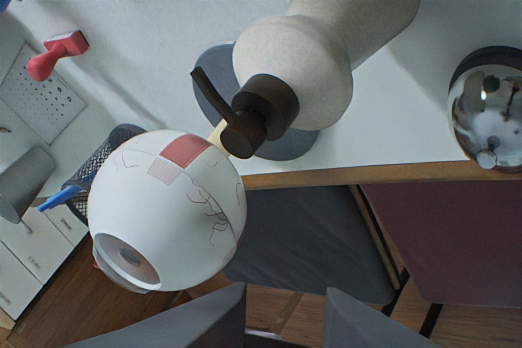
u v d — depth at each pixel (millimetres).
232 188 423
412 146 445
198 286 2812
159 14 488
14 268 2060
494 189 738
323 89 284
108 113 658
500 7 310
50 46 587
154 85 572
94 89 635
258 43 286
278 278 1269
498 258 831
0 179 790
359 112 451
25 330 2367
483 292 910
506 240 793
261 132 279
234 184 427
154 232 403
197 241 410
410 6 322
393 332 78
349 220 992
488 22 323
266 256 1228
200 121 577
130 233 408
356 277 1097
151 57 540
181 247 409
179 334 74
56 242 2158
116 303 2631
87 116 688
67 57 614
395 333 78
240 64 303
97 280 2561
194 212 403
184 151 411
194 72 265
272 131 292
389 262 1097
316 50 273
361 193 1015
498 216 770
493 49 331
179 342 71
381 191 880
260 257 1245
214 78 496
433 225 867
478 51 340
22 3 577
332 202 971
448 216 832
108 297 2602
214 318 83
